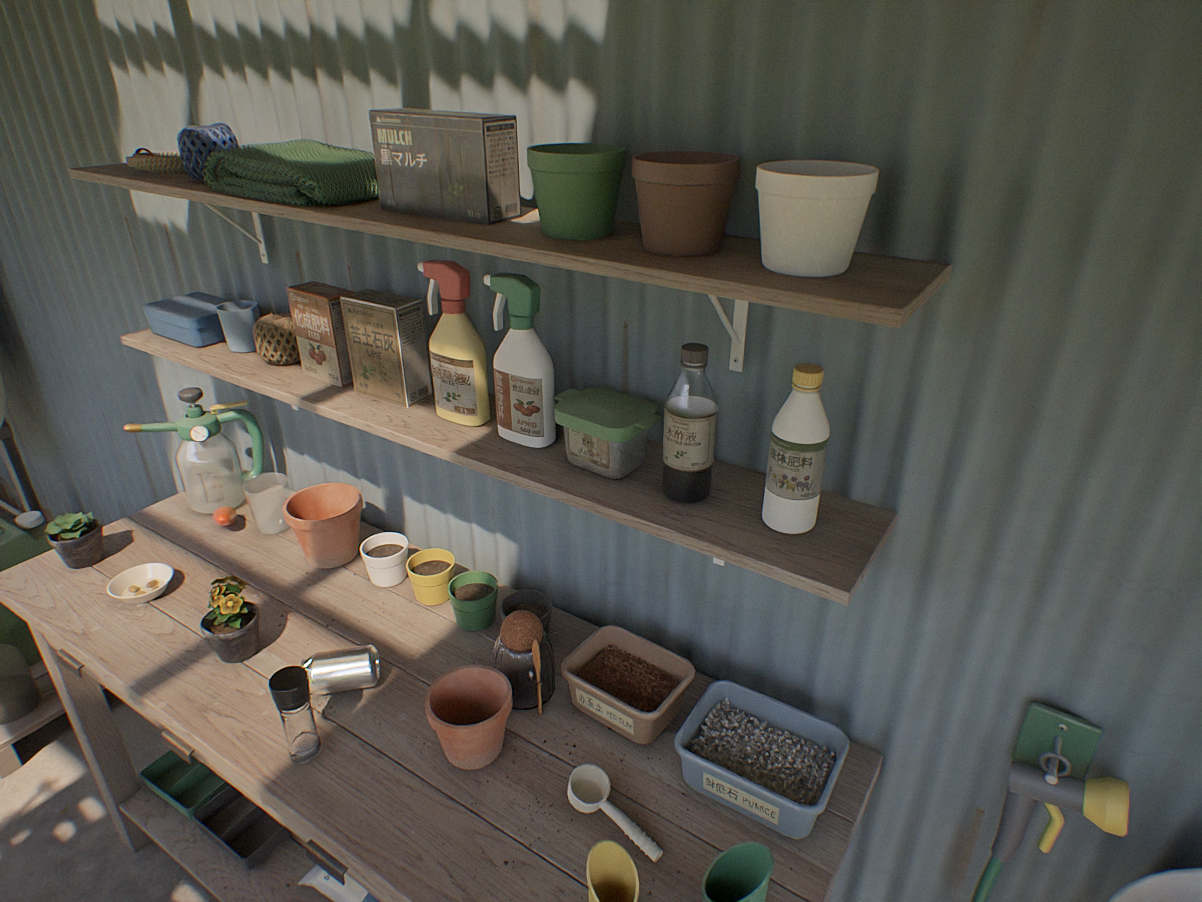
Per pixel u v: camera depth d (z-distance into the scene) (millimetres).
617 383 1182
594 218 927
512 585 1538
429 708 1093
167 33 1465
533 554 1459
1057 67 740
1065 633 957
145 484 2329
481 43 1095
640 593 1328
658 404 1161
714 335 1070
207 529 1683
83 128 1740
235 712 1224
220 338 1534
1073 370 833
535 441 1135
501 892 967
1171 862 991
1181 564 857
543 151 967
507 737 1180
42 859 1866
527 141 1117
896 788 1189
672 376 1135
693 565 1255
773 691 1244
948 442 946
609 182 913
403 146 1037
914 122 820
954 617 1034
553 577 1442
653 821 1054
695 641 1318
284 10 1262
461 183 1008
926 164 836
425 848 1019
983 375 881
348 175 1138
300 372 1403
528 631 1186
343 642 1366
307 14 1241
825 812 1068
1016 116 782
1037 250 808
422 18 1129
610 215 943
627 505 1001
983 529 965
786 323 991
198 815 1732
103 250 1933
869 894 1309
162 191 1283
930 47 787
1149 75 704
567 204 913
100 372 2197
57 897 1785
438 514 1585
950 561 992
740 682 1279
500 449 1139
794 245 778
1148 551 857
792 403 884
